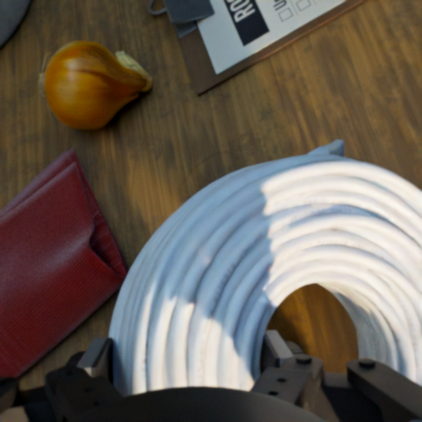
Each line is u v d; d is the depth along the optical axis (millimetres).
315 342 312
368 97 352
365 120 347
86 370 159
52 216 426
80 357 182
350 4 379
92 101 393
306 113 368
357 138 345
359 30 372
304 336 316
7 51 542
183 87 424
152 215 394
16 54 534
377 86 352
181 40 438
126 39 472
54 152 462
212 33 424
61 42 510
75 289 367
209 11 431
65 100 390
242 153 379
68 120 406
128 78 415
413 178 321
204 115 405
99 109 401
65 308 371
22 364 384
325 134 356
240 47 407
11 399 140
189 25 438
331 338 309
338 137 351
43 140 473
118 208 410
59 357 386
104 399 119
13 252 427
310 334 315
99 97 395
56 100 393
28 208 442
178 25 444
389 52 356
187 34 437
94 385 128
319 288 322
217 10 430
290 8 399
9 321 383
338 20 383
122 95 413
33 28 536
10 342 383
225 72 407
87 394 122
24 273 398
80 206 417
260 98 388
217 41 419
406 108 338
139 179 411
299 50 388
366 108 350
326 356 307
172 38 448
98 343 185
